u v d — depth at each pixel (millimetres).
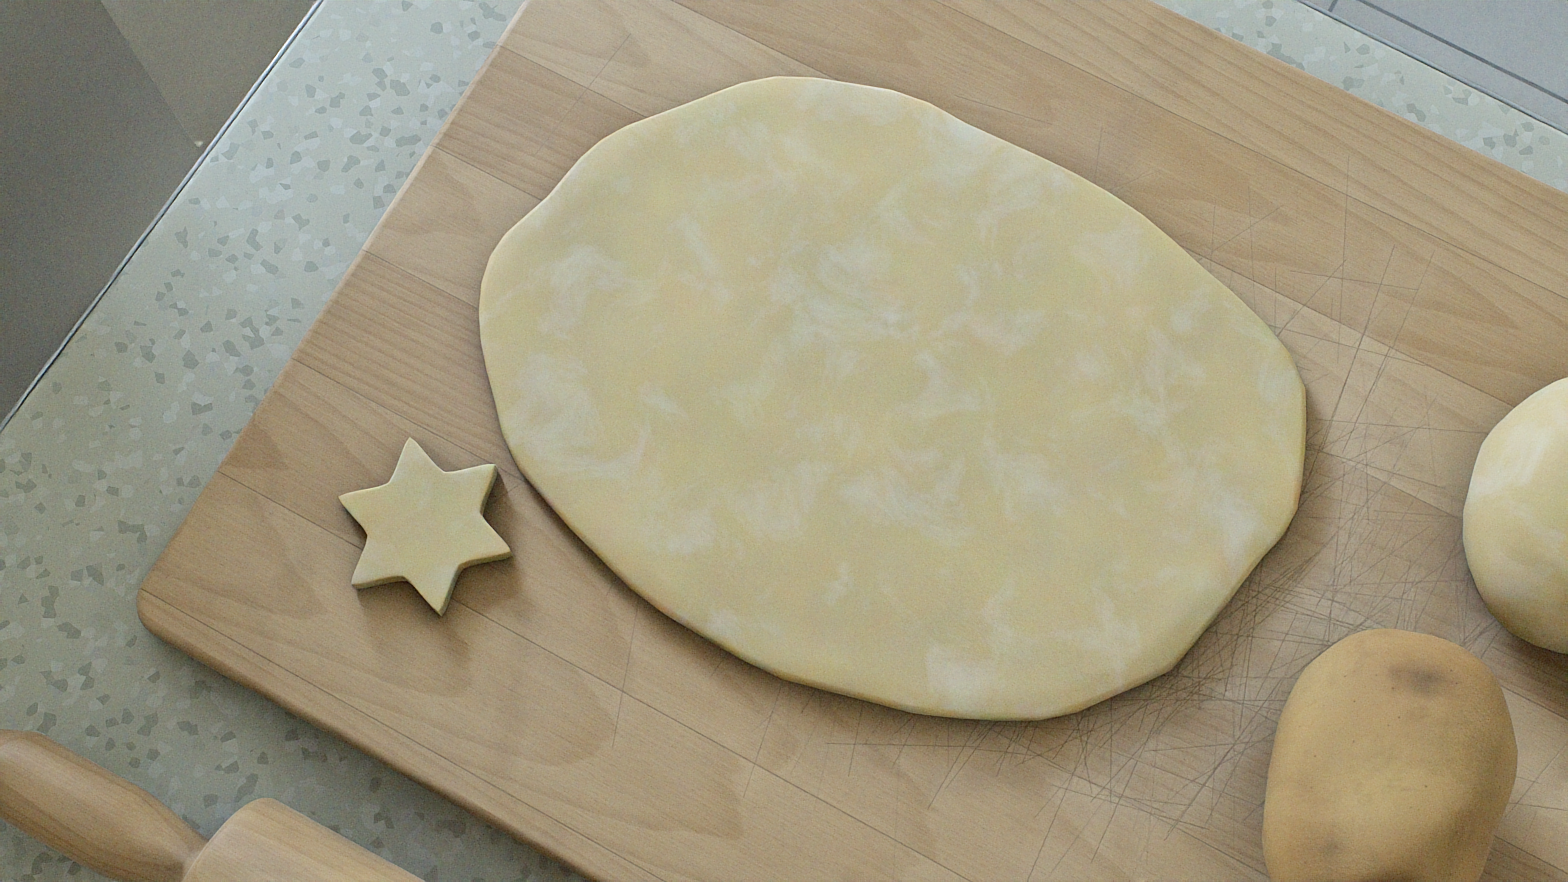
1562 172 632
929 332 587
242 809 523
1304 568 572
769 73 623
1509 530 543
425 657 563
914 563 565
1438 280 601
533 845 547
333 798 567
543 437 576
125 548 591
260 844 514
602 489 571
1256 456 575
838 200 601
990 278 593
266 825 520
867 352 585
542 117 617
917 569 564
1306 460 582
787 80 614
